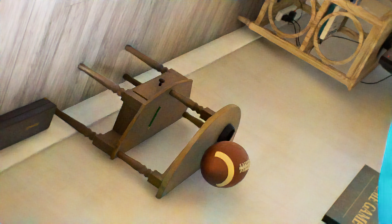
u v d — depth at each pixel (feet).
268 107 12.738
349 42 16.907
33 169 9.042
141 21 10.869
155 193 9.559
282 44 14.273
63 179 9.099
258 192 10.468
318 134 12.607
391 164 0.347
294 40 15.743
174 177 9.411
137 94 9.778
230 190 10.249
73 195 8.922
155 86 10.093
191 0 12.071
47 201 8.660
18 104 9.127
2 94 8.684
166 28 11.814
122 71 11.259
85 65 9.924
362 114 13.944
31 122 9.212
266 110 12.619
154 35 11.556
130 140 9.803
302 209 10.531
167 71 10.628
